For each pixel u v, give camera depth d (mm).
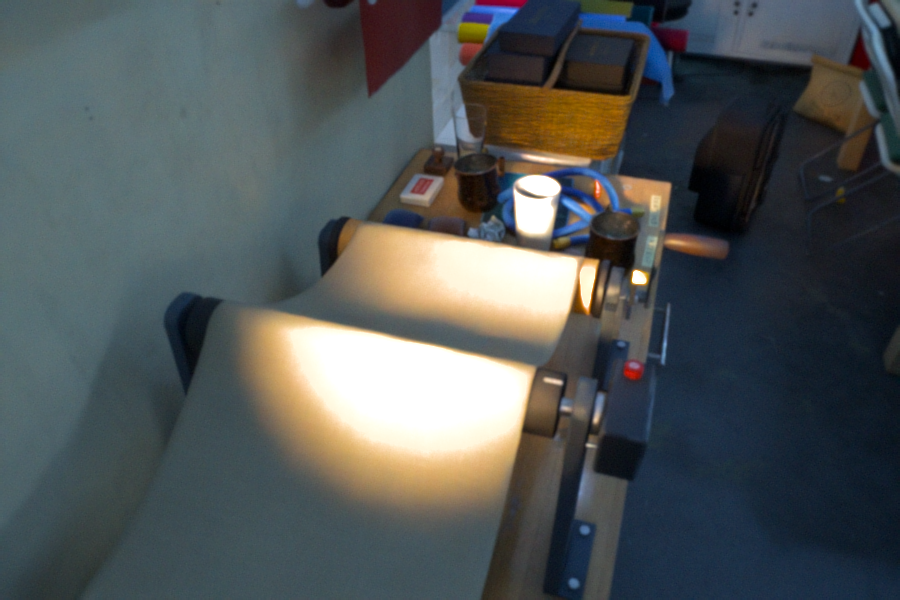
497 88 1535
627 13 2038
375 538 593
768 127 2396
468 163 1368
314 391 655
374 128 1342
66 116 633
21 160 595
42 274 641
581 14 2059
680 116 3495
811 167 3065
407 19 1104
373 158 1365
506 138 1629
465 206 1350
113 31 667
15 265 610
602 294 910
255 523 613
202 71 812
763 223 2723
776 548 1636
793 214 2769
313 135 1109
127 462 812
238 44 870
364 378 647
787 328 2242
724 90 3743
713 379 2076
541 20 1642
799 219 2740
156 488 643
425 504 600
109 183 703
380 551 586
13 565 665
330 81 1129
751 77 3882
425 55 1538
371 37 992
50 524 706
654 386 617
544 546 808
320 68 1088
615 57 1671
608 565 786
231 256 949
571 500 661
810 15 3440
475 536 581
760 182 2523
